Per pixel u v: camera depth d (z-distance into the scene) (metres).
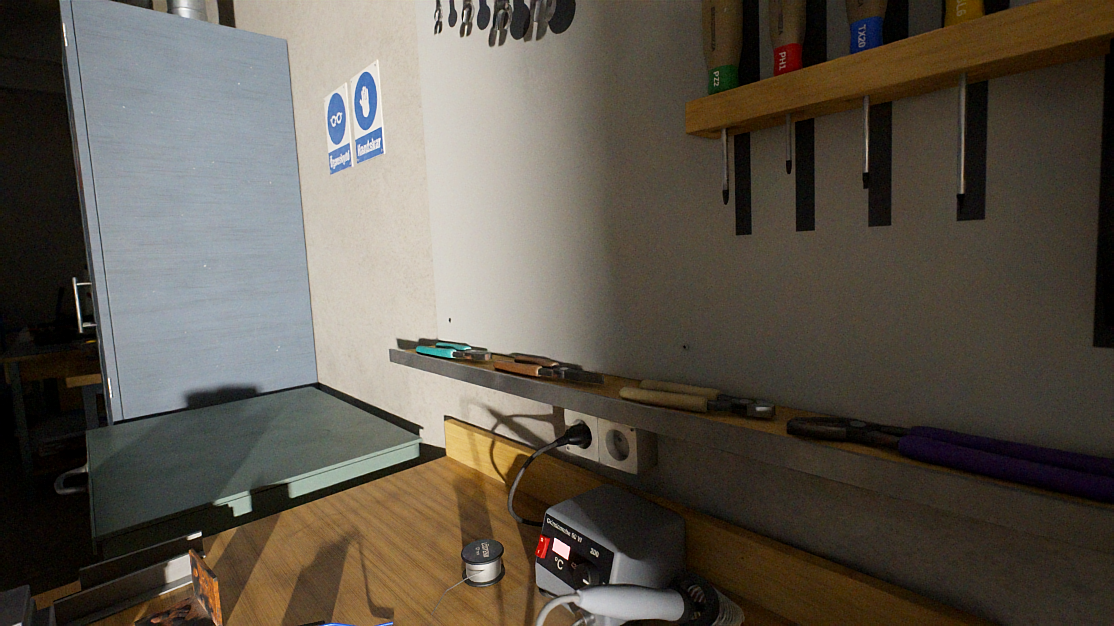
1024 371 0.376
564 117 0.692
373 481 0.915
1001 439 0.390
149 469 0.943
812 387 0.488
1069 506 0.292
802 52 0.466
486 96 0.813
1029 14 0.320
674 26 0.558
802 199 0.478
